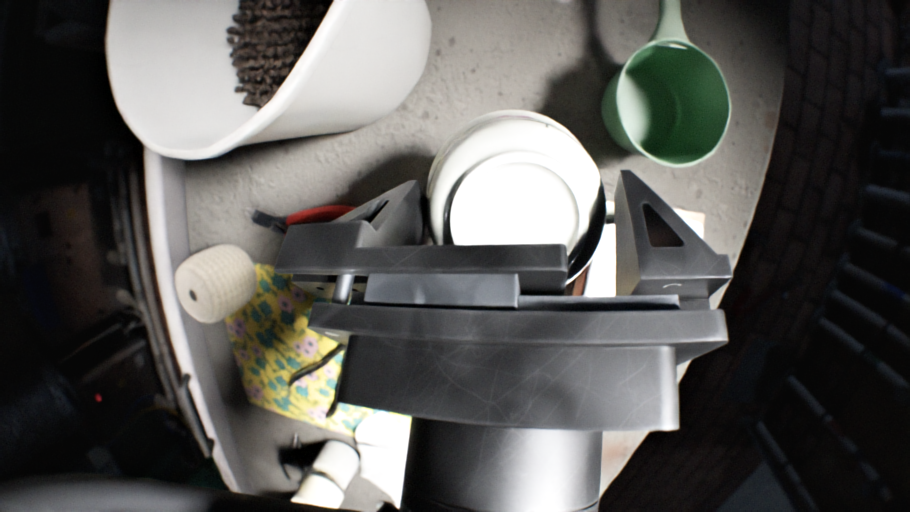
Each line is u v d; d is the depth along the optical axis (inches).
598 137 9.65
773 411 44.63
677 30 6.24
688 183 9.51
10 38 17.21
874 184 28.50
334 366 14.34
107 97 41.25
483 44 9.32
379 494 17.81
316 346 14.15
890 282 25.71
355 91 6.72
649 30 8.20
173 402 71.47
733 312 40.74
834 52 25.01
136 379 65.00
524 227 4.78
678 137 8.70
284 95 4.46
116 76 4.95
